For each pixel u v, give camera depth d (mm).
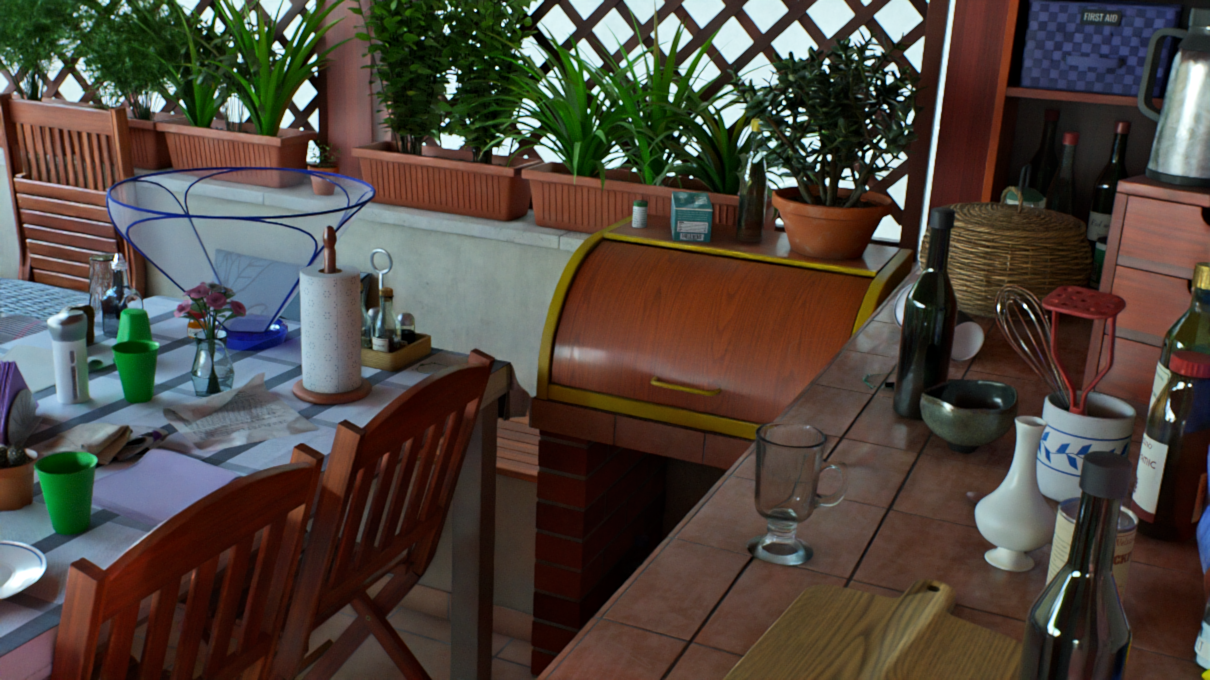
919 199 3090
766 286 2651
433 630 3168
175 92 3935
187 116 3750
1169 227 1803
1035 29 2625
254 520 1855
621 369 2672
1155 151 1855
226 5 3616
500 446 3150
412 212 3417
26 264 3972
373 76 3406
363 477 2143
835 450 1698
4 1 3902
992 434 1666
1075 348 2195
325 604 2224
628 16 3287
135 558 1620
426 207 3443
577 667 1165
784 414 1822
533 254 3296
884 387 1952
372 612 2684
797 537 1442
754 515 1493
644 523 3206
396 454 2228
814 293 2614
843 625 1224
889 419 1820
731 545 1415
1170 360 1451
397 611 3247
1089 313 1445
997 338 2230
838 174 2717
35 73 3944
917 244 3121
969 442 1676
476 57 3323
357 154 3459
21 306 3543
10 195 3912
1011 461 1691
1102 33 2576
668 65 3004
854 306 2568
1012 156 2969
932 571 1379
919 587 1304
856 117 2678
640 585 1318
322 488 2107
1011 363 2097
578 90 3202
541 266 3296
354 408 2423
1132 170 2873
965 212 2378
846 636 1205
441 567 3195
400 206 3483
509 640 3139
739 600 1298
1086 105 2876
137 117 3937
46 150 3946
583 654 1187
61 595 1715
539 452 2814
